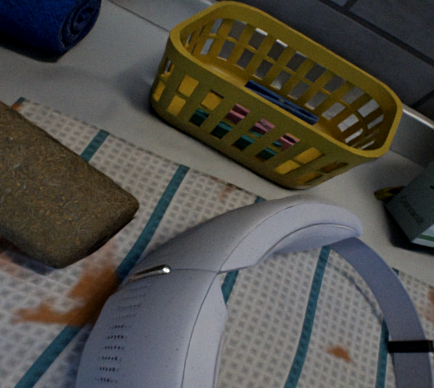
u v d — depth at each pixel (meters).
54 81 0.302
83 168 0.201
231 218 0.196
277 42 0.365
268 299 0.267
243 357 0.239
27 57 0.304
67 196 0.187
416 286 0.324
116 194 0.201
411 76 0.366
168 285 0.165
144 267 0.198
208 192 0.296
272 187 0.327
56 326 0.210
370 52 0.360
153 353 0.145
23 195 0.183
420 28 0.329
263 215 0.191
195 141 0.323
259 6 0.357
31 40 0.287
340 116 0.374
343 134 0.376
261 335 0.251
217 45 0.357
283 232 0.193
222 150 0.319
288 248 0.240
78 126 0.284
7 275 0.214
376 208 0.362
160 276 0.174
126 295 0.185
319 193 0.344
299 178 0.341
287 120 0.267
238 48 0.360
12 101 0.277
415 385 0.256
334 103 0.368
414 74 0.364
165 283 0.167
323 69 0.372
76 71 0.316
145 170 0.285
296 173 0.307
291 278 0.283
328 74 0.350
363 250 0.274
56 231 0.184
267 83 0.376
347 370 0.260
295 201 0.210
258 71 0.396
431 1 0.310
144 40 0.369
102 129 0.291
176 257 0.181
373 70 0.373
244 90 0.261
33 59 0.306
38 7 0.264
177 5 0.364
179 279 0.164
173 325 0.148
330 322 0.275
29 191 0.184
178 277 0.166
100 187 0.198
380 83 0.339
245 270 0.273
